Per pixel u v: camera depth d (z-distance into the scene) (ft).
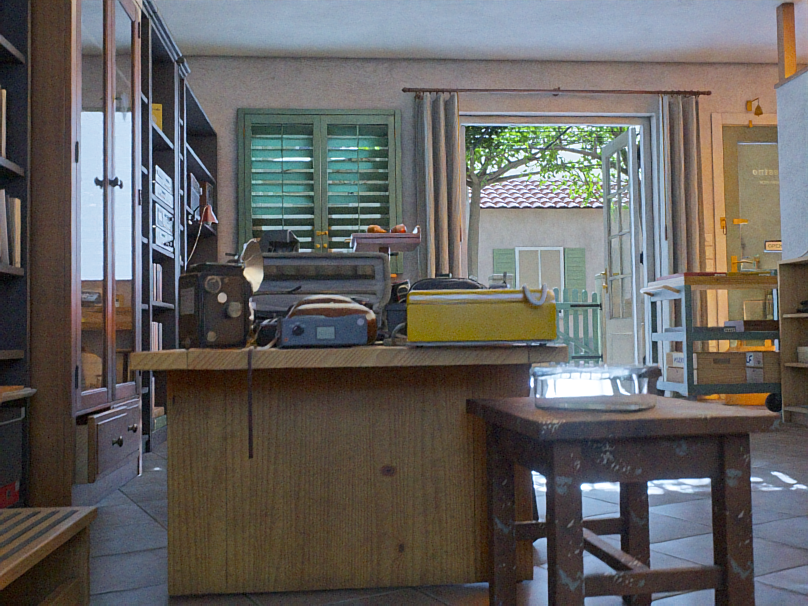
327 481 5.376
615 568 4.180
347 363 4.561
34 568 4.486
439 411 5.457
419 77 20.214
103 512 7.940
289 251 7.830
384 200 19.957
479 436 5.472
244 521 5.321
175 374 5.325
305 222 19.748
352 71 20.082
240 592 5.300
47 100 7.651
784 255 17.096
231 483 5.324
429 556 5.411
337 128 19.852
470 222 34.573
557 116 20.803
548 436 3.664
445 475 5.442
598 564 5.876
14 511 4.494
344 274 7.632
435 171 20.025
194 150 19.550
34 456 7.505
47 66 7.665
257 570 5.315
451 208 19.947
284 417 5.371
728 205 20.748
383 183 19.850
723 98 20.845
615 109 20.596
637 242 21.231
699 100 20.790
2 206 6.991
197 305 4.892
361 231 19.796
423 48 19.506
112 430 8.261
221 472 5.322
